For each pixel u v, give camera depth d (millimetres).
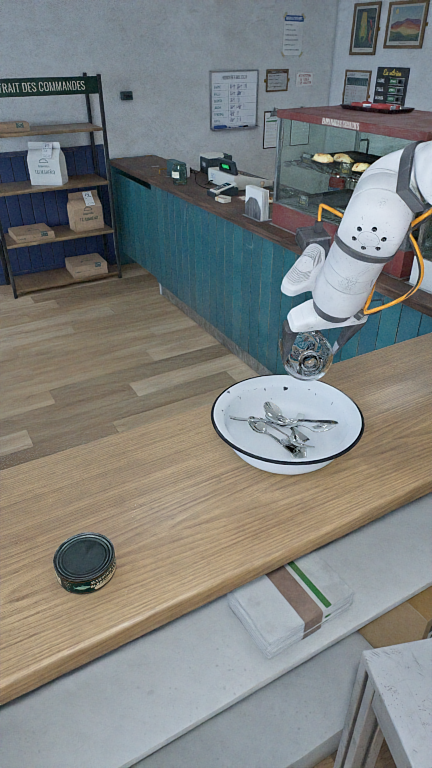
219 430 936
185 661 1097
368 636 1646
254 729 1448
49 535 826
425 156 507
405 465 960
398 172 547
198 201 3216
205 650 1116
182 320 3877
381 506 887
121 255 4805
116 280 4542
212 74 4501
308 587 1171
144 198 4015
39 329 3763
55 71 3933
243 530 833
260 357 3107
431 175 503
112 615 710
